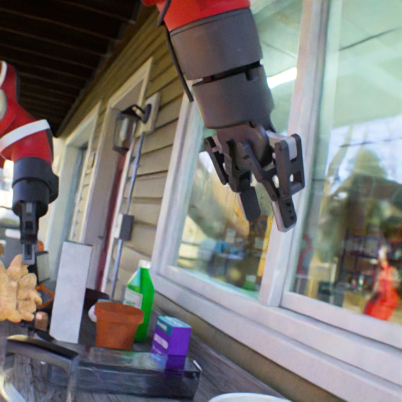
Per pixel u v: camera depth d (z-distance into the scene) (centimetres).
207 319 102.5
